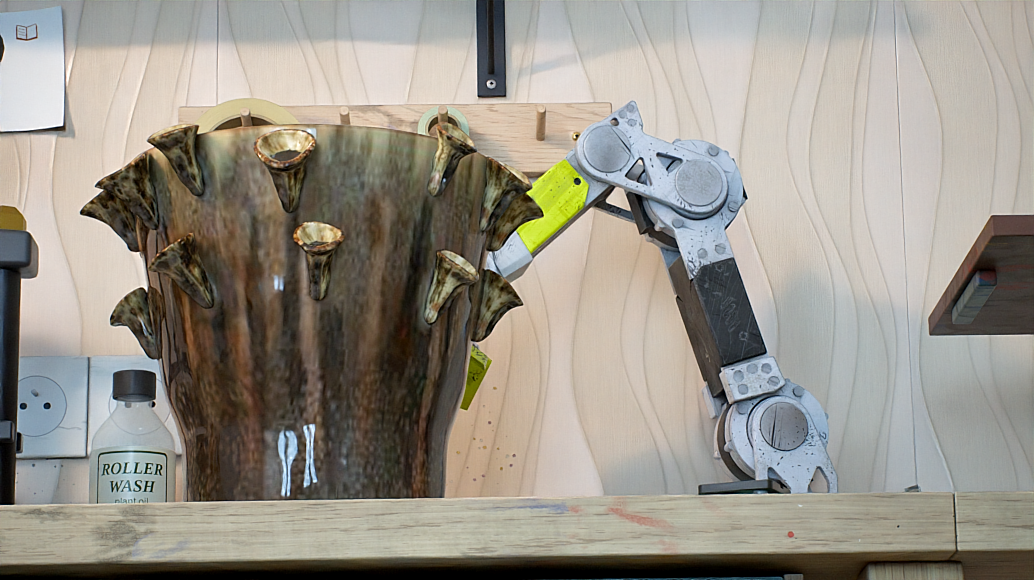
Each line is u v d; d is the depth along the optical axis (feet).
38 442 8.026
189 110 8.223
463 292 6.448
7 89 8.285
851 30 8.359
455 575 6.073
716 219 7.606
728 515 5.870
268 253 6.248
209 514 5.861
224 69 8.314
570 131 8.219
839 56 8.341
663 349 8.134
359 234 6.262
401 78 8.313
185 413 6.381
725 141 8.278
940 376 8.123
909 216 8.231
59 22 8.318
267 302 6.239
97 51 8.323
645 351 8.132
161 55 8.322
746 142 8.278
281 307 6.234
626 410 8.092
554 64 8.327
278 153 6.221
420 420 6.344
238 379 6.261
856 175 8.258
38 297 8.153
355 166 6.270
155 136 6.245
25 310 8.144
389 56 8.328
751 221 8.224
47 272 8.170
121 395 7.797
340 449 6.230
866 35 8.356
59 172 8.238
